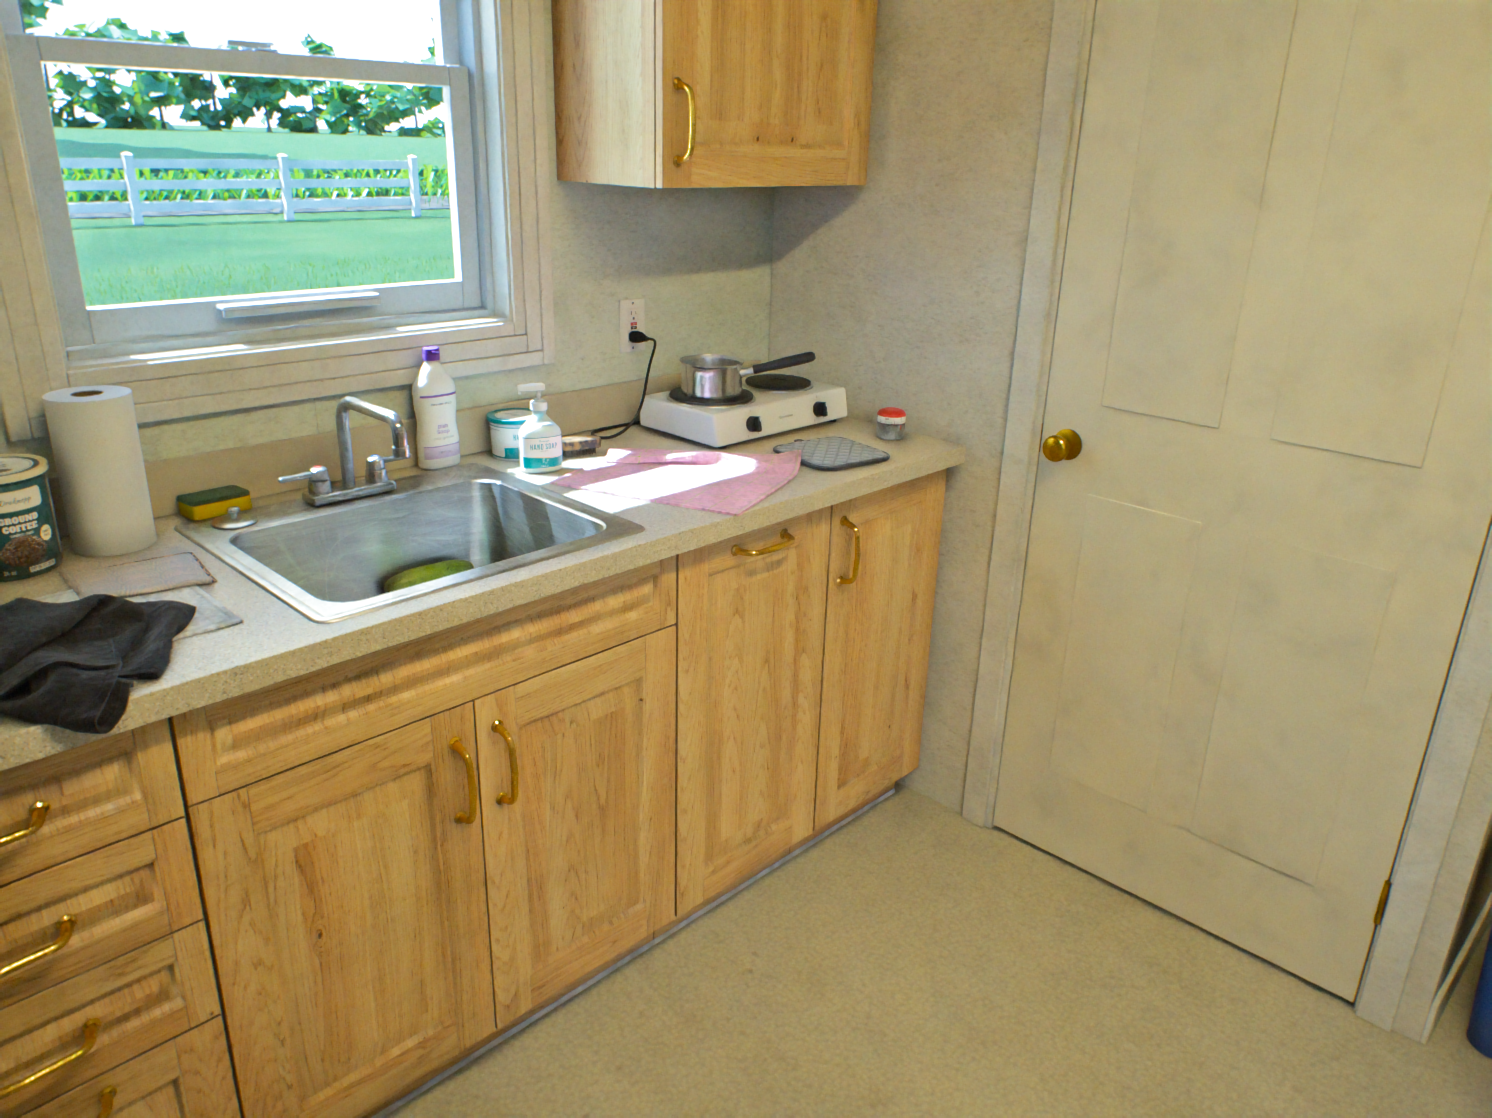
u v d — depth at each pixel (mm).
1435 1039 2006
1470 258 1656
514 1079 1862
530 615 1645
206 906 1390
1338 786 1984
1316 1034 2009
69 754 1220
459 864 1674
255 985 1472
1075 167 2062
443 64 1994
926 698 2626
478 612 1523
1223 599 2055
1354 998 2064
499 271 2140
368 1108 1674
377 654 1471
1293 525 1934
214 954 1419
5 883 1214
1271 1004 2077
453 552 1993
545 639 1688
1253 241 1867
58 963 1274
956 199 2249
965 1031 1992
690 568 1870
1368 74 1692
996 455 2328
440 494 1950
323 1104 1610
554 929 1868
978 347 2296
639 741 1905
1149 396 2058
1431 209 1676
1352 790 1972
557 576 1609
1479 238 1643
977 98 2163
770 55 2049
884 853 2482
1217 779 2146
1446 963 1971
